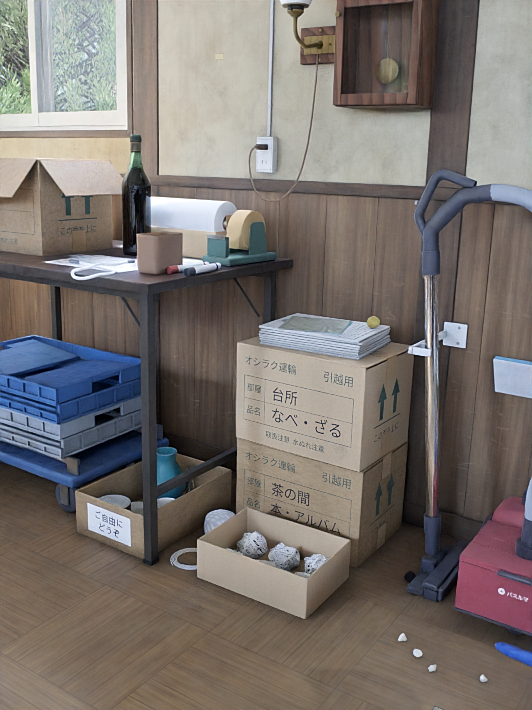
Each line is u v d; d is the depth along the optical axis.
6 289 2.997
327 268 2.156
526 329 1.871
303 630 1.657
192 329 2.487
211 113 2.276
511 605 1.584
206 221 2.124
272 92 2.144
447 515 2.087
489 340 1.930
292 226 2.194
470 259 1.917
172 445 2.633
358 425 1.825
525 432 1.924
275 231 2.230
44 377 2.223
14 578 1.827
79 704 1.408
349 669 1.530
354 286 2.119
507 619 1.596
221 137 2.273
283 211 2.201
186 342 2.513
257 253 2.074
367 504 1.909
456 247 1.926
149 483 1.849
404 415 2.026
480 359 1.954
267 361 1.950
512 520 1.766
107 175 2.202
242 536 2.010
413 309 2.032
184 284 1.782
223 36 2.199
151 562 1.901
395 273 2.041
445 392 2.023
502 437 1.961
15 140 2.796
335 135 2.060
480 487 2.023
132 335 2.648
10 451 2.220
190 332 2.494
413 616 1.718
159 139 2.409
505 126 1.803
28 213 2.098
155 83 2.367
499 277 1.884
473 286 1.926
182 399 2.574
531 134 1.773
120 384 2.237
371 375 1.815
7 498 2.255
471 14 1.790
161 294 2.534
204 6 2.215
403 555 1.989
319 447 1.906
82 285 1.872
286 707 1.417
